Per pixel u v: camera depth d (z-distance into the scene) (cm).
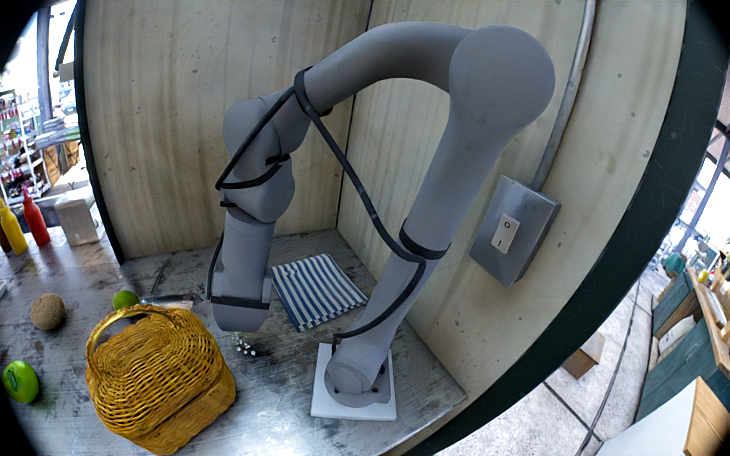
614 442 79.5
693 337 87.6
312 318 49.8
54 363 20.7
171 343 24.3
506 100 12.5
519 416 114.1
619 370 141.1
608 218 20.1
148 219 49.1
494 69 11.8
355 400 34.8
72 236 43.5
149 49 31.0
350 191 70.8
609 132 18.4
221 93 45.0
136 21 25.9
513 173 29.8
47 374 18.3
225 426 28.2
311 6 43.0
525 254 26.2
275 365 39.8
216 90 44.0
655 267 331.7
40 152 163.1
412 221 20.8
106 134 34.0
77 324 29.5
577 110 20.9
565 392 127.4
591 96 19.0
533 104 12.0
